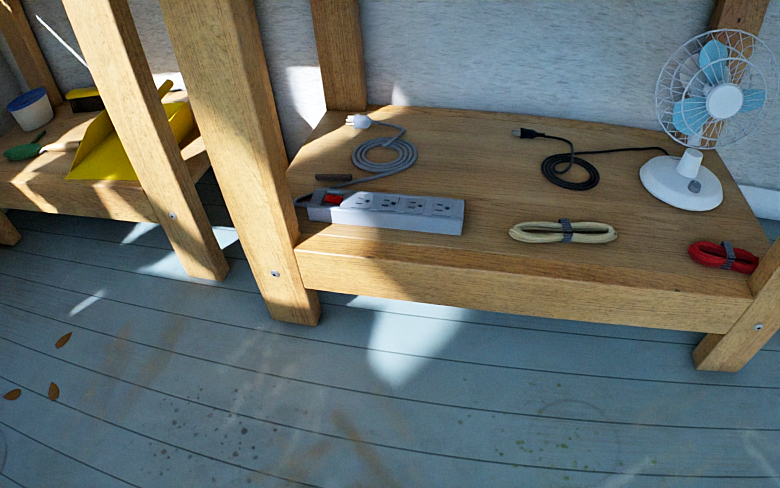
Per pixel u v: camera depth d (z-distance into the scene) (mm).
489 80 870
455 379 694
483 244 627
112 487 574
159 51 961
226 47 427
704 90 576
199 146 807
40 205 837
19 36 926
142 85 572
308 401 681
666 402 623
